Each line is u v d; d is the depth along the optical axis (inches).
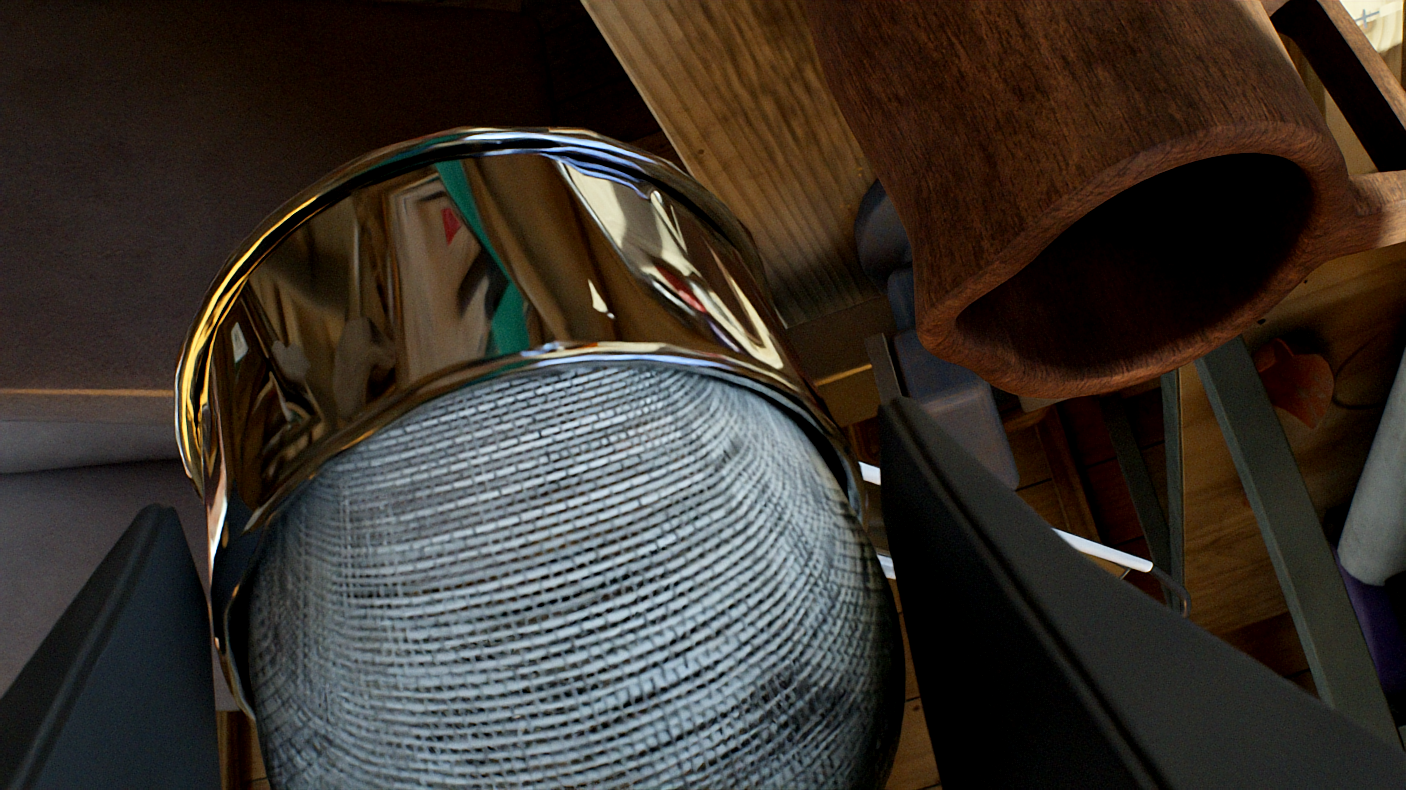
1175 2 10.37
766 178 19.85
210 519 4.26
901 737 61.49
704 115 18.41
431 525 43.09
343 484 3.77
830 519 3.89
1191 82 9.89
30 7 38.48
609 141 4.80
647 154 4.89
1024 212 10.28
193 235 34.85
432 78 40.78
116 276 33.45
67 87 36.77
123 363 32.27
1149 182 13.90
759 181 19.89
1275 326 31.26
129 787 3.28
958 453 3.75
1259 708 2.57
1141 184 13.97
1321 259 11.75
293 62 39.65
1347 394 35.65
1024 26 10.69
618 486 3.52
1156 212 13.69
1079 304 13.39
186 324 33.28
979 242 10.71
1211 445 37.00
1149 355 12.92
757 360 4.15
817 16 13.25
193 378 4.82
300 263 4.42
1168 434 38.24
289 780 3.57
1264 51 10.39
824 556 3.72
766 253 21.54
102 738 3.17
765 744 3.42
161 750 3.55
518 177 4.53
